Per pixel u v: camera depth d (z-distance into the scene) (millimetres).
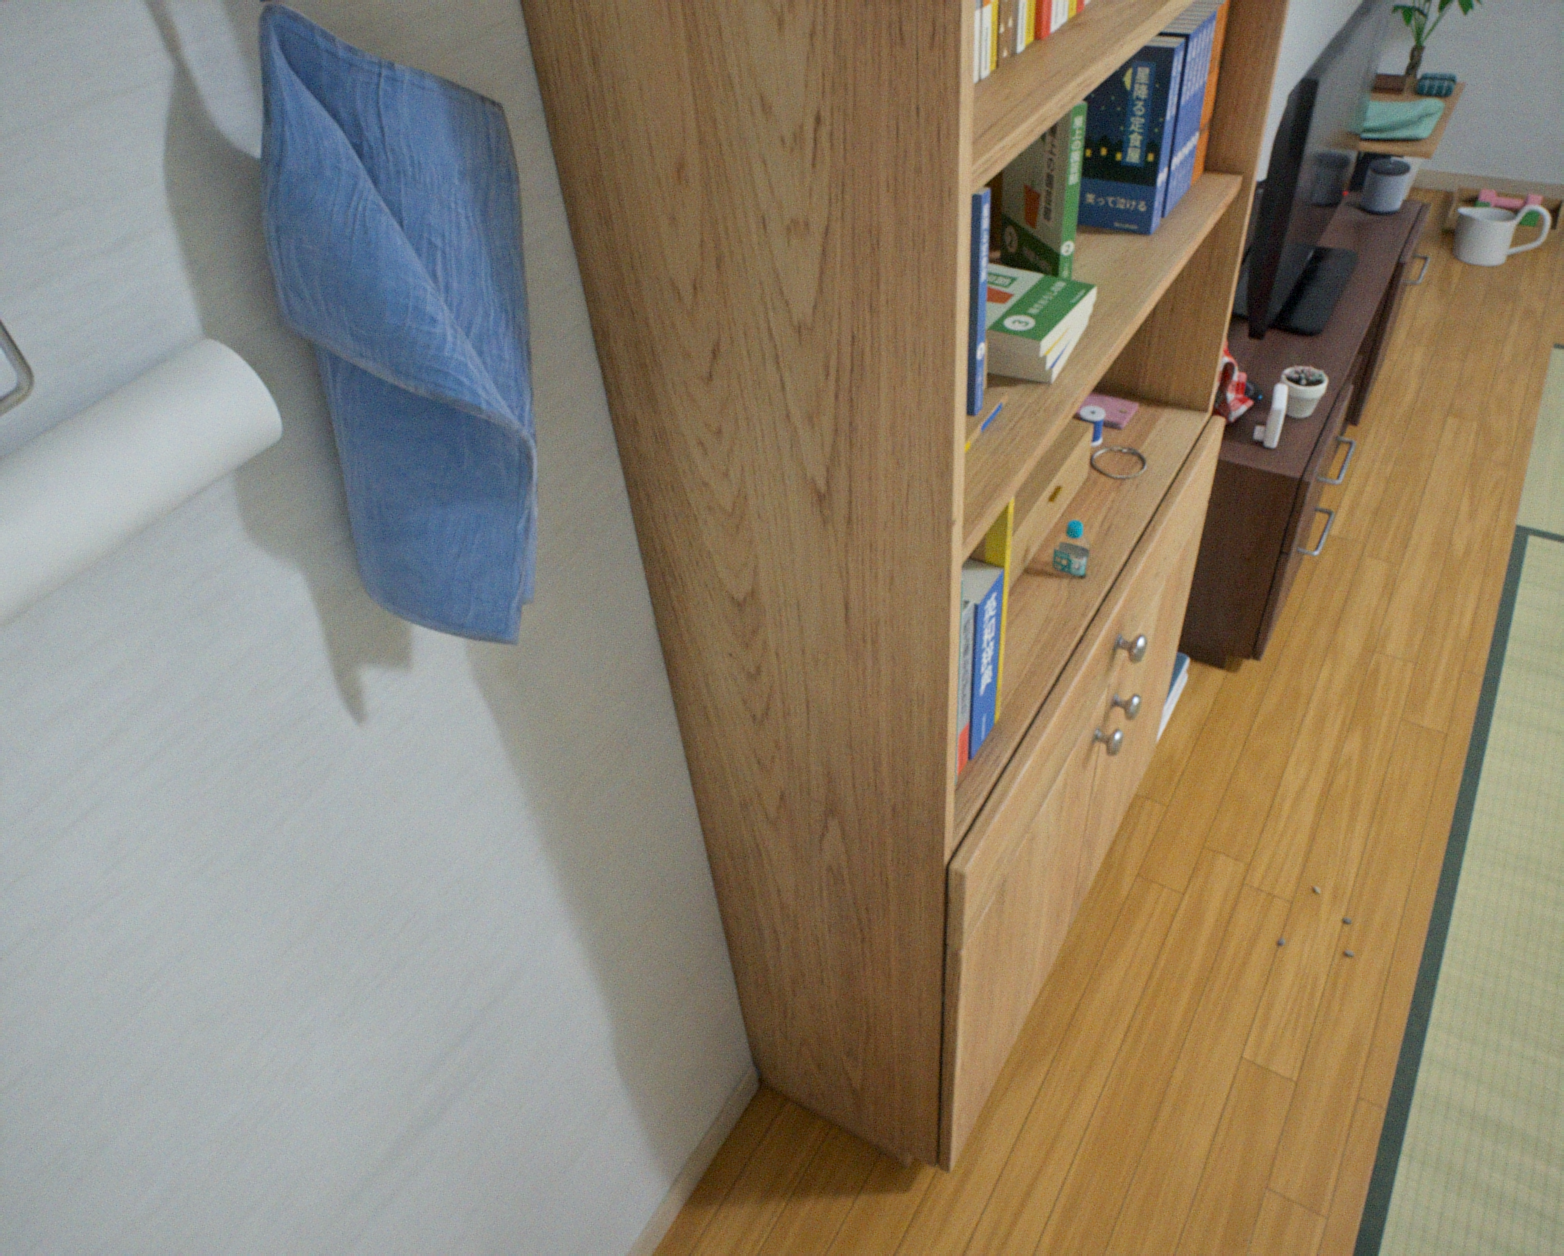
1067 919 1555
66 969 569
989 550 911
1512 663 1977
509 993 936
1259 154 1182
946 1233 1371
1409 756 1846
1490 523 2267
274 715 636
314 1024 742
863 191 583
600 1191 1213
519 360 611
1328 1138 1408
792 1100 1511
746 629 886
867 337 642
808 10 537
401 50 572
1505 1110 1411
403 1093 851
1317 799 1800
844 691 866
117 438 456
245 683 612
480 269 570
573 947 1003
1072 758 1197
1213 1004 1558
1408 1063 1468
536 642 823
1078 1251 1341
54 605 507
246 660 607
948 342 614
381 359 531
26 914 541
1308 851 1729
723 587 868
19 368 426
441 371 534
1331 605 2132
